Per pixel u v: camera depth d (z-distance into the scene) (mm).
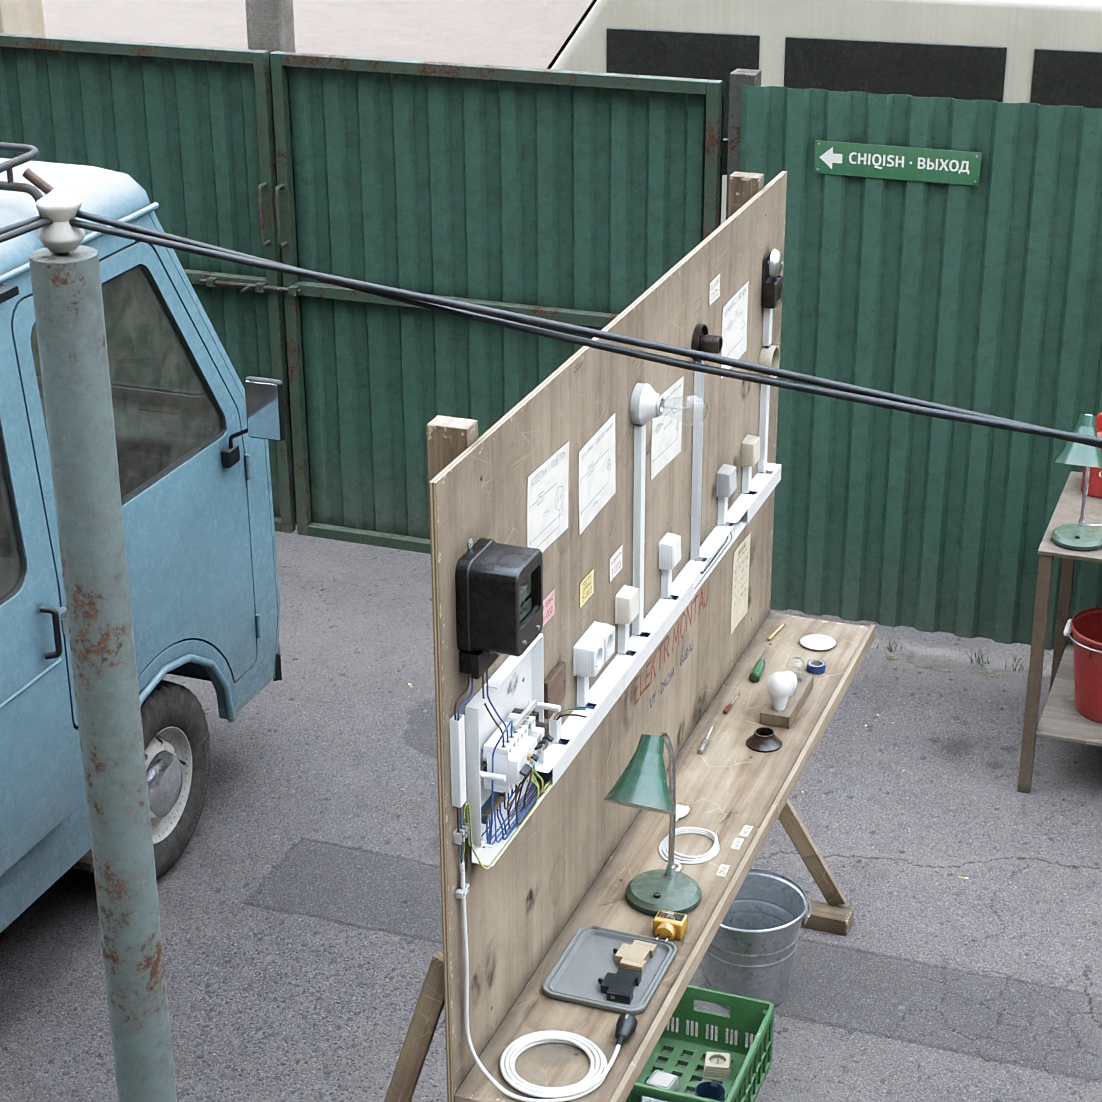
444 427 3416
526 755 3616
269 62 7168
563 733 3995
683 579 4621
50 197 1864
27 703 4920
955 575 6931
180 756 5868
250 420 5681
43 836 5064
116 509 1981
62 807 5127
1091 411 6565
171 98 7352
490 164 7024
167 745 5766
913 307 6621
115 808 2086
